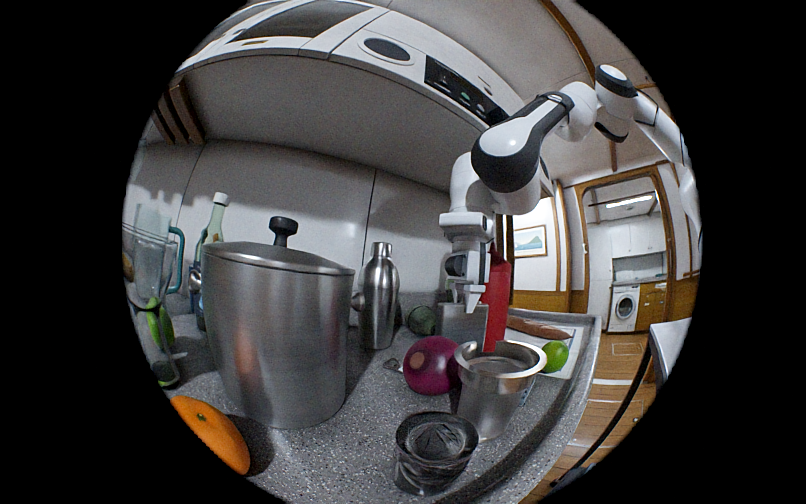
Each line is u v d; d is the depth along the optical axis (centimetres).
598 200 144.3
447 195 65.7
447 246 62.6
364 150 42.5
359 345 30.8
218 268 6.8
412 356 18.2
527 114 17.6
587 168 102.3
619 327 123.7
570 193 132.1
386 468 5.1
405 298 50.2
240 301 7.2
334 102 25.8
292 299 9.4
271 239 35.1
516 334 38.4
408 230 55.2
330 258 42.6
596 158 85.0
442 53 30.2
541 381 15.5
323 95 23.6
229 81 10.5
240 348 6.5
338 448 6.4
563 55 27.0
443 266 60.7
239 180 30.5
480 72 40.3
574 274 121.7
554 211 137.7
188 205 20.2
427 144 39.2
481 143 19.9
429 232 59.3
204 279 6.6
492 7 18.5
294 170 39.2
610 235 183.4
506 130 17.9
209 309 6.2
